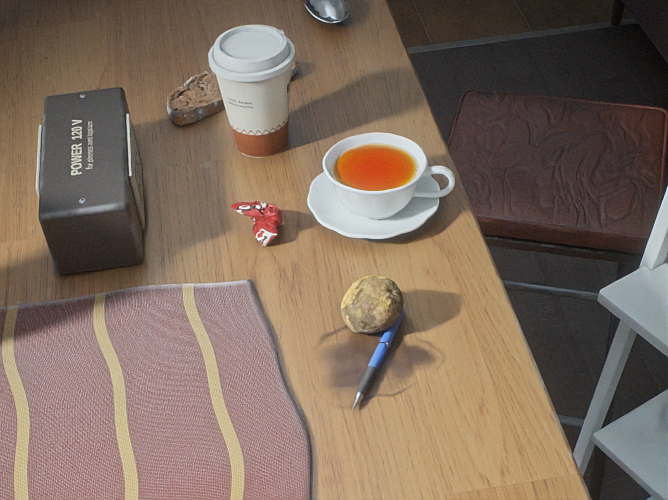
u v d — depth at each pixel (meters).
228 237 1.017
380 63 1.216
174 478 0.817
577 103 1.601
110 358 0.911
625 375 2.089
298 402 0.866
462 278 0.958
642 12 2.658
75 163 0.981
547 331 2.184
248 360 0.898
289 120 1.147
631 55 2.888
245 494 0.802
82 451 0.841
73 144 1.003
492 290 0.945
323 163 0.990
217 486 0.808
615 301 1.166
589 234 1.407
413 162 0.998
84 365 0.907
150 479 0.818
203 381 0.886
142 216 1.014
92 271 0.994
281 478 0.810
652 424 1.432
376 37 1.257
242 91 1.028
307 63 1.225
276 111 1.058
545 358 2.132
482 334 0.908
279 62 1.016
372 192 0.955
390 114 1.144
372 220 1.014
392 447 0.829
